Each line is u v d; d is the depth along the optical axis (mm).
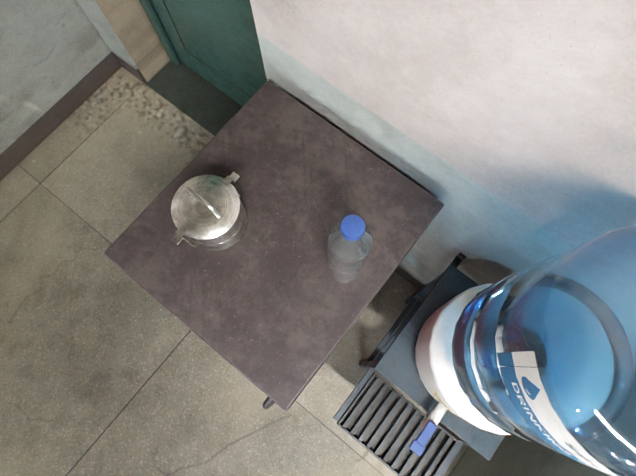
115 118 1900
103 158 1850
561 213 733
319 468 1531
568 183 663
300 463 1535
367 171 918
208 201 787
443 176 889
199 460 1539
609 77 483
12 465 1537
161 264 867
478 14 529
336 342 826
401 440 1174
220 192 792
